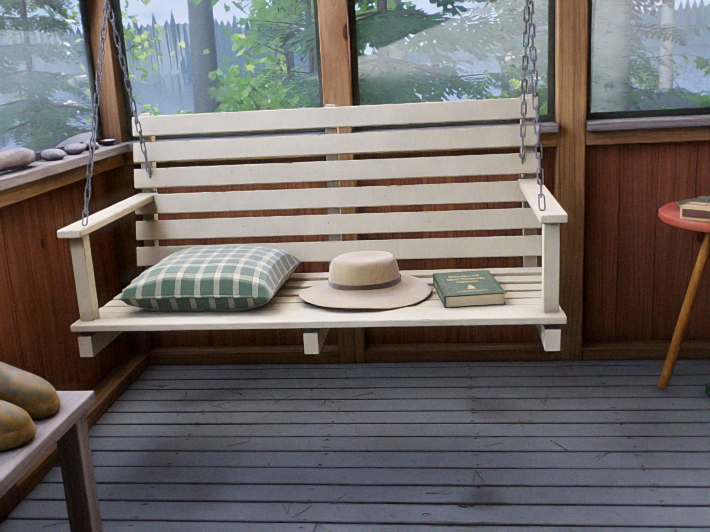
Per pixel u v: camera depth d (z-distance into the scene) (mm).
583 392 2496
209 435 2346
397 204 2313
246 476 2100
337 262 2058
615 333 2782
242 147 2362
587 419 2313
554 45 2564
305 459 2174
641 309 2750
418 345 2848
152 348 2959
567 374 2641
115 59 2691
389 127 2684
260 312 2011
